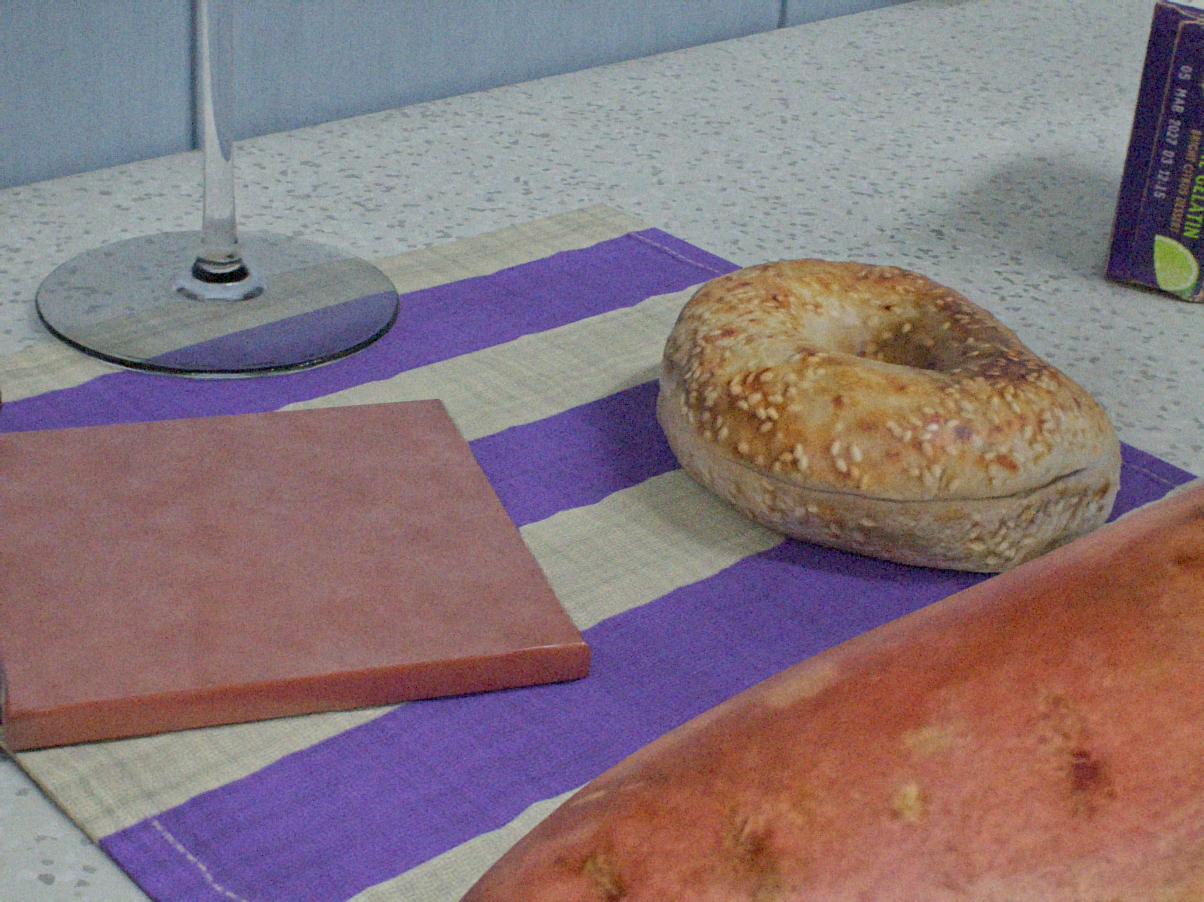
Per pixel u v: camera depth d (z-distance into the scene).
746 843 0.230
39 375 0.440
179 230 0.520
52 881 0.303
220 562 0.364
